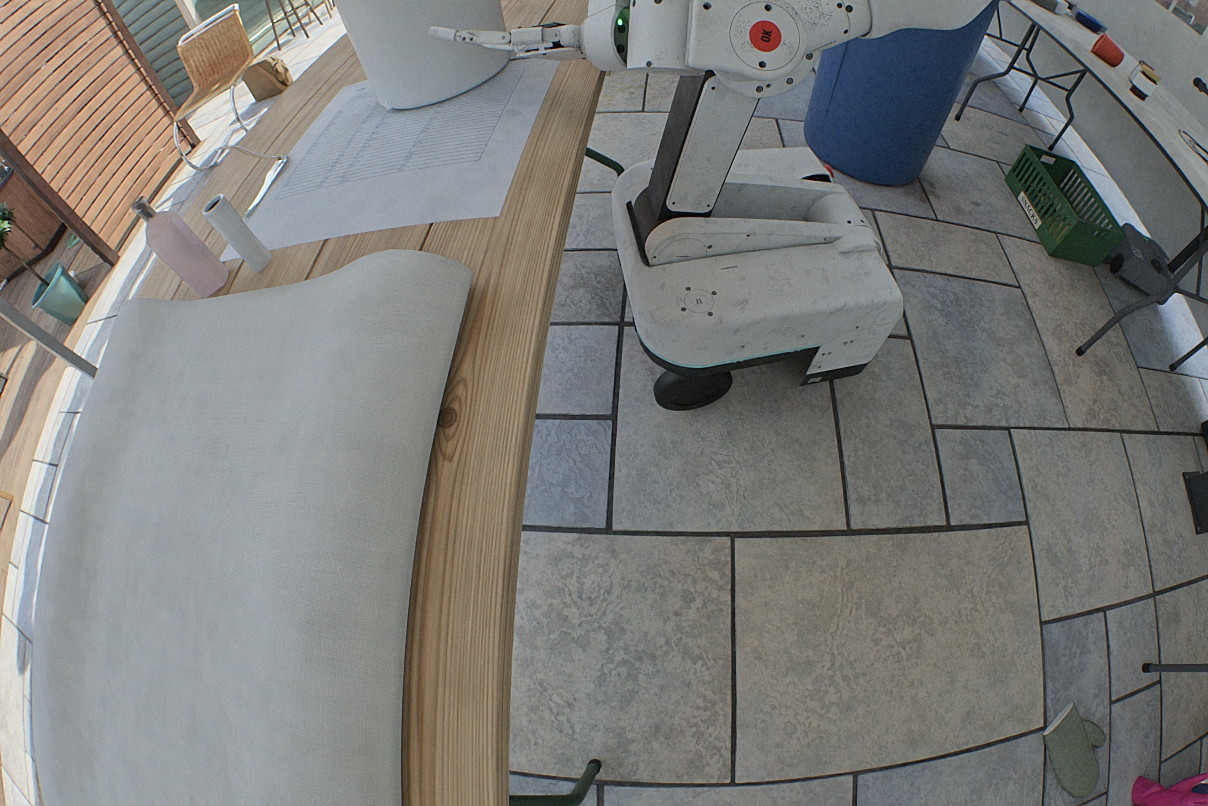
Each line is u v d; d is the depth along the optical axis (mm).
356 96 540
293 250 400
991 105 1977
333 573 239
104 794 148
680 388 1040
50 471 995
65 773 132
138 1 1269
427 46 421
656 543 1032
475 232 398
